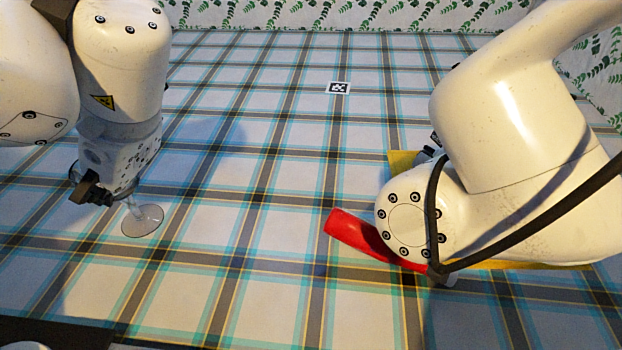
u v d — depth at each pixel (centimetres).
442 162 21.4
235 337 41.4
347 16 111.0
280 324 42.3
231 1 112.1
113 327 42.8
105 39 21.7
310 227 53.4
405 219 22.3
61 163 67.4
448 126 18.9
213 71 95.5
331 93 84.1
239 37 113.7
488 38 105.8
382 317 42.5
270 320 42.8
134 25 22.7
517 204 16.9
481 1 102.4
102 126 29.2
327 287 45.8
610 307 42.5
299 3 109.8
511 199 17.1
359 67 94.1
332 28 114.8
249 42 110.2
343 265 48.2
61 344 37.2
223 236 52.7
